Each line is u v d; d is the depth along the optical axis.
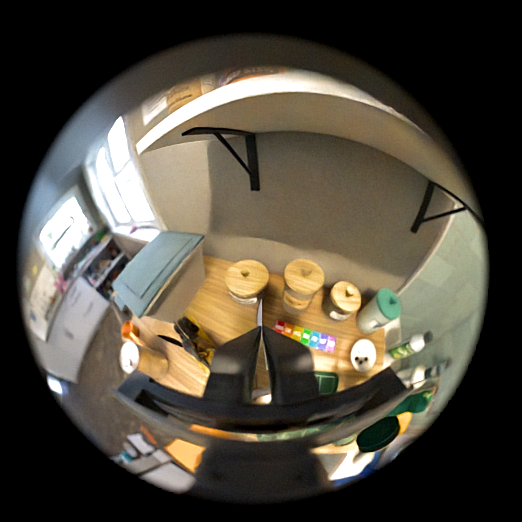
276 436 0.151
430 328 0.238
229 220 0.405
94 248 1.100
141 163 0.319
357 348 0.274
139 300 0.240
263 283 0.373
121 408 0.433
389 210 0.176
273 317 0.390
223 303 0.437
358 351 0.265
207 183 0.328
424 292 0.203
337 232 0.286
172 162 0.297
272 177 0.259
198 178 0.323
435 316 0.192
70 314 0.605
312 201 0.263
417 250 0.174
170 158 0.286
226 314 0.410
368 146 0.115
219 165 0.275
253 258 0.493
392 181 0.132
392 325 0.311
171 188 0.383
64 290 0.574
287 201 0.289
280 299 0.428
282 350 0.066
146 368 0.207
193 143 0.237
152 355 0.252
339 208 0.243
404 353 0.173
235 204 0.353
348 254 0.312
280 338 0.087
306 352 0.059
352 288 0.286
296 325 0.364
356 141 0.121
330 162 0.182
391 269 0.260
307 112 0.061
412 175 0.088
